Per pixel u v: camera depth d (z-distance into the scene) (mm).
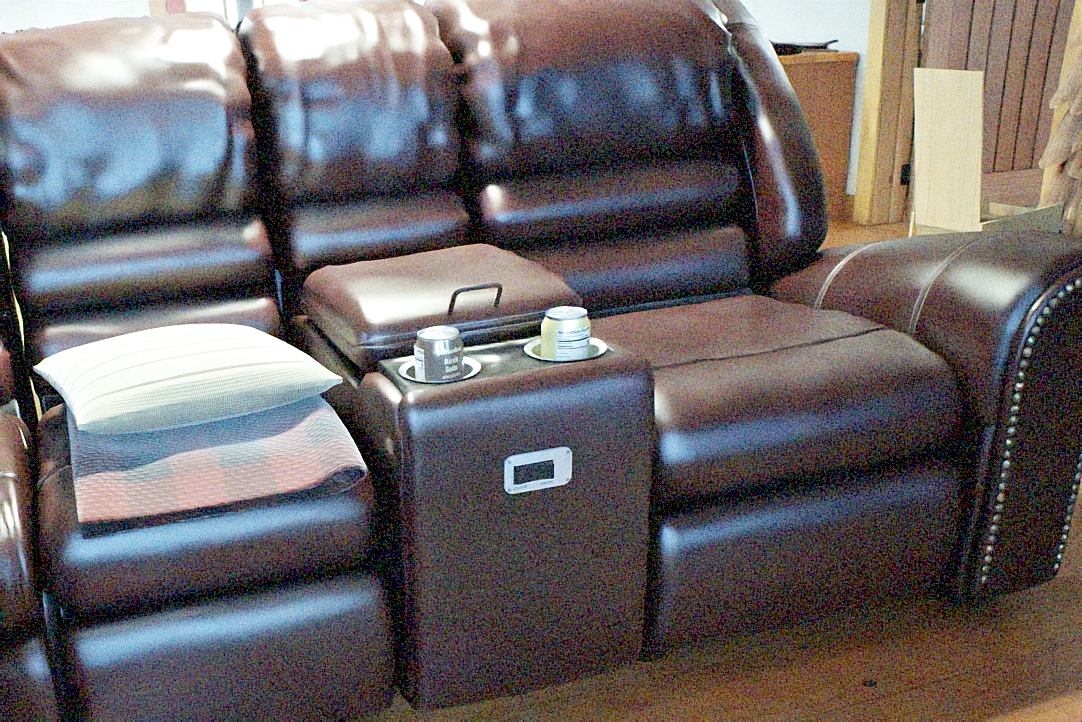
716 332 1771
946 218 2606
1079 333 1498
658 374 1563
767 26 4745
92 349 1568
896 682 1591
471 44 1885
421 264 1695
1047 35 4123
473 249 1771
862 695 1572
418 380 1376
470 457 1353
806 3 4458
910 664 1627
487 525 1396
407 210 1880
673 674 1668
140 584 1352
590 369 1366
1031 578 1674
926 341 1643
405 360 1469
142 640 1372
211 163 1791
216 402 1426
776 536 1529
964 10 4015
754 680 1634
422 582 1409
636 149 1968
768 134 1949
